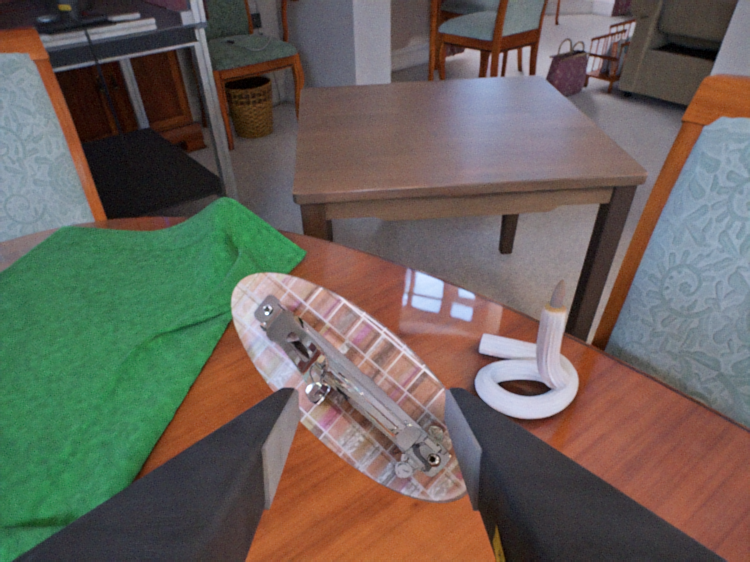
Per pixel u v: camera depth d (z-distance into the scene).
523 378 0.566
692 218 0.601
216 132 1.974
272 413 0.127
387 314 0.675
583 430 0.526
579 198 1.216
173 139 2.990
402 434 0.158
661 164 2.736
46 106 0.963
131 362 0.602
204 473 0.093
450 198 1.198
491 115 1.471
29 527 0.441
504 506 0.086
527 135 1.352
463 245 2.210
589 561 0.066
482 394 0.551
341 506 0.473
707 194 0.585
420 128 1.414
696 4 2.961
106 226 0.879
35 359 0.630
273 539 0.452
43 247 0.828
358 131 1.414
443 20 3.855
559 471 0.093
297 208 2.510
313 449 0.521
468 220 2.365
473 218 2.377
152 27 1.673
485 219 2.367
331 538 0.450
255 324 0.177
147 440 0.523
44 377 0.606
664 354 0.654
